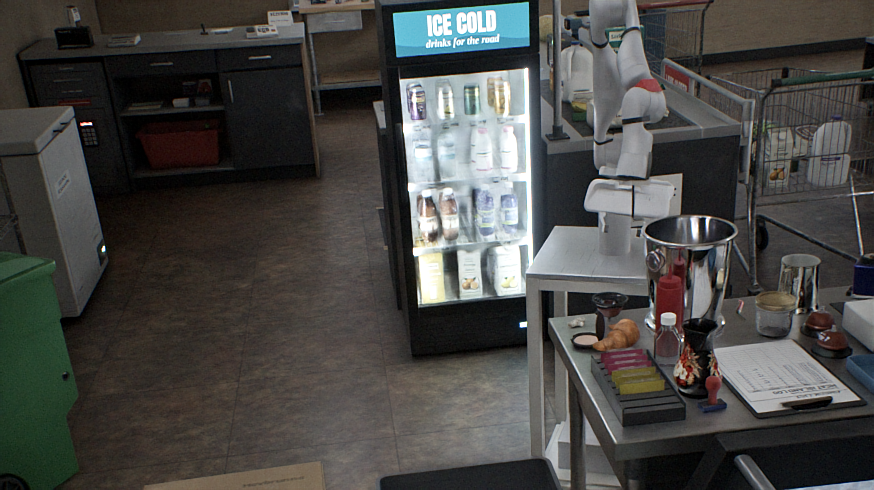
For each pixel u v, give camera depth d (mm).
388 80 3831
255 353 4500
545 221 4196
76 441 3883
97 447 3831
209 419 3974
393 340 4538
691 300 2294
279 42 6608
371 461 3616
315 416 3942
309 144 6917
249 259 5615
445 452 3640
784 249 5251
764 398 2073
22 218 4693
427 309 4242
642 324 2447
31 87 6566
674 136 4056
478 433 3748
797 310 2432
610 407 2088
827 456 1876
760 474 1792
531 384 3027
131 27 8948
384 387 4128
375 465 3590
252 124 6816
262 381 4245
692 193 4167
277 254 5664
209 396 4151
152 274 5484
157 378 4331
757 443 1859
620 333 2300
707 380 2030
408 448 3681
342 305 4942
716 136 4079
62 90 6610
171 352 4562
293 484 2439
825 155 4304
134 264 5642
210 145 6939
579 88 4654
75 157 5195
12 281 3256
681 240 2424
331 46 9207
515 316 4317
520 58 3858
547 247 3053
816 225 5542
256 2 8981
